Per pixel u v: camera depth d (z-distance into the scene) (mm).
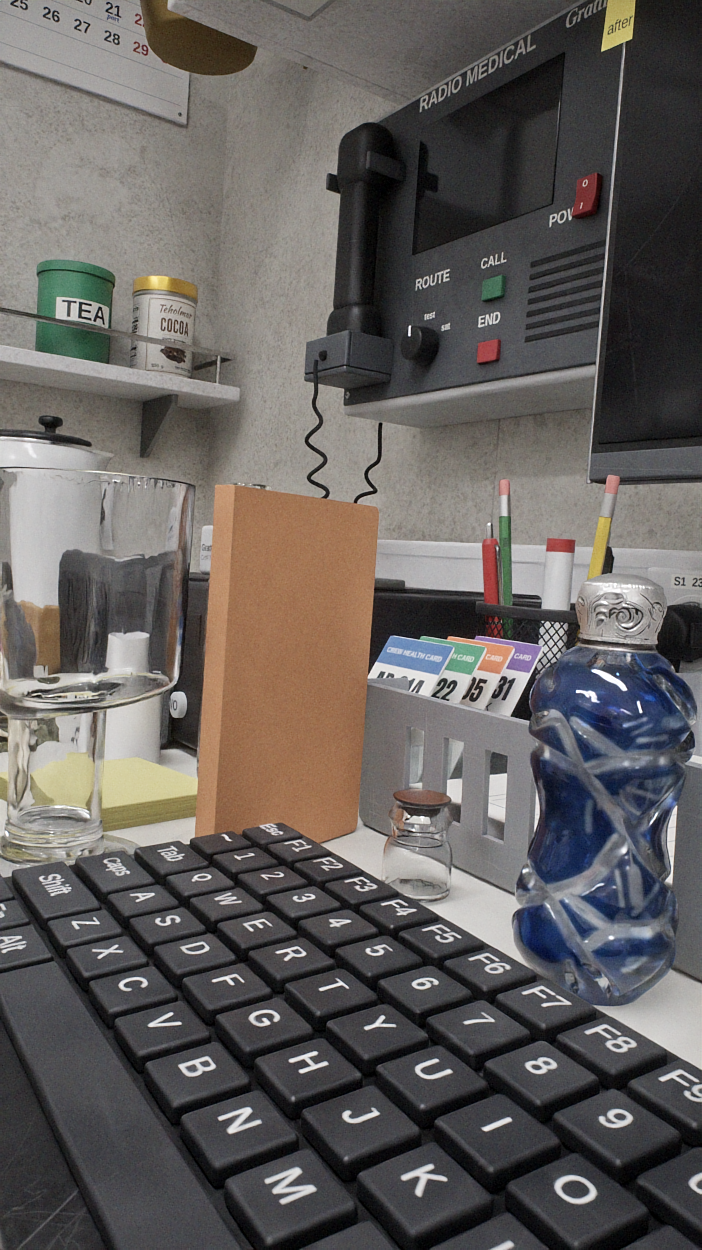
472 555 826
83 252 1246
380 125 817
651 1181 150
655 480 521
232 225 1322
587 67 655
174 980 221
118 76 1242
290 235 1190
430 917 252
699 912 277
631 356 531
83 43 1213
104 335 1171
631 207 533
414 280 810
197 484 1367
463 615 613
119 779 434
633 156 532
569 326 663
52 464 905
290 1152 161
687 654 607
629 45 538
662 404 513
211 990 211
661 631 610
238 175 1311
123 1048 194
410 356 780
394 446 1002
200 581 553
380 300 850
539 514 827
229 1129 163
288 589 357
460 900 335
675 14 511
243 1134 162
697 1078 178
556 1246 140
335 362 818
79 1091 174
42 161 1206
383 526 1015
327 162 1122
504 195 719
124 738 493
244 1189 148
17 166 1190
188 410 1349
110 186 1258
